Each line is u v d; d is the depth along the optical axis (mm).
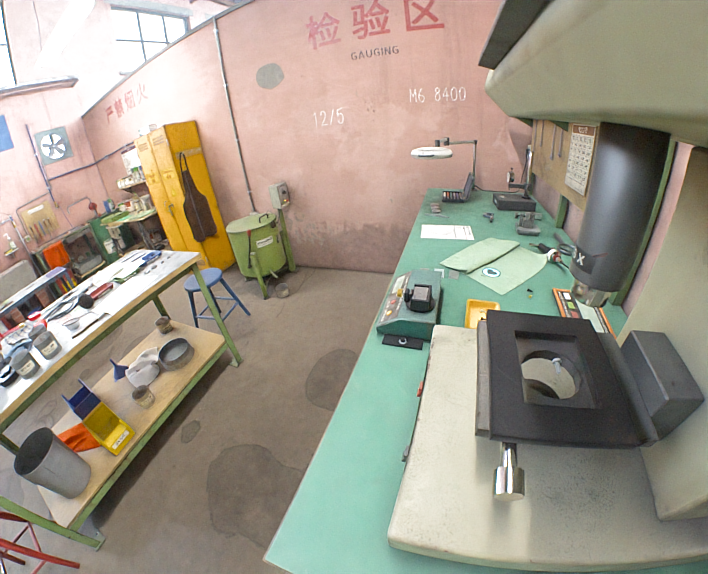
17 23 1237
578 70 66
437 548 187
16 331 766
